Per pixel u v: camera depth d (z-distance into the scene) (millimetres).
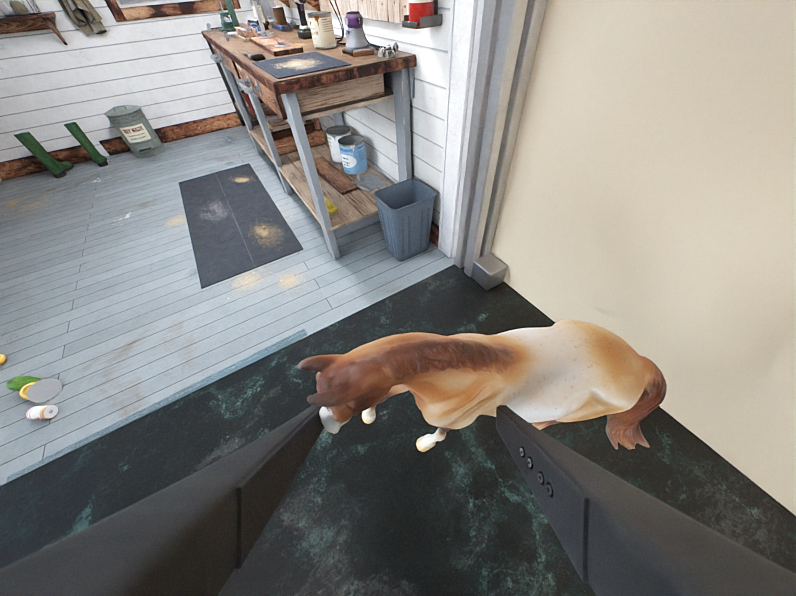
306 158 1294
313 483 303
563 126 293
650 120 234
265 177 2493
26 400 1241
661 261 270
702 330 266
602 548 61
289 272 1686
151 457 327
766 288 219
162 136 3096
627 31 223
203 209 2187
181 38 2752
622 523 57
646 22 212
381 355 94
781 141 184
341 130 2006
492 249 467
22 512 299
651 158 244
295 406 357
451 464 308
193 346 1381
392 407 351
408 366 97
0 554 277
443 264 1668
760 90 183
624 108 245
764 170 195
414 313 443
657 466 297
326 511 286
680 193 238
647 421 326
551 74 282
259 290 1604
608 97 251
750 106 189
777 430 251
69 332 1475
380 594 247
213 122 3244
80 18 2347
